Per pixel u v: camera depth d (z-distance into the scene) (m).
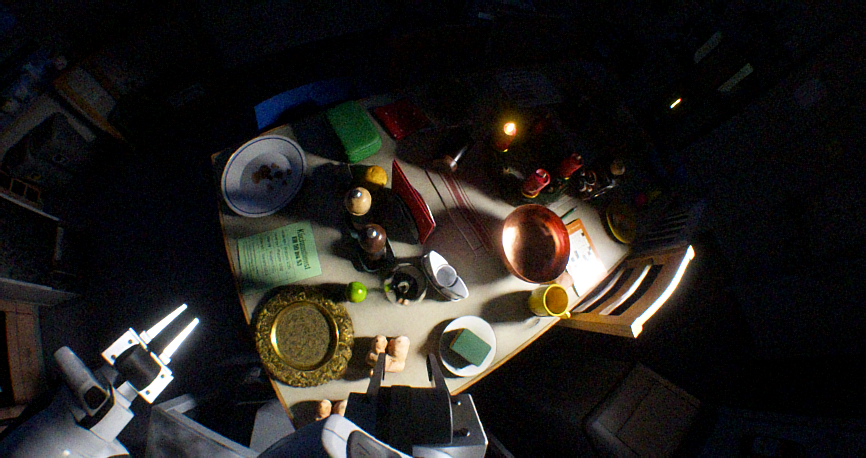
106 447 0.111
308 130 0.723
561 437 0.836
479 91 0.910
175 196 1.218
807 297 0.924
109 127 0.951
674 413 0.520
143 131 1.197
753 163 1.186
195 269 1.111
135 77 1.086
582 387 0.831
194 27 1.109
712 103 1.343
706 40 0.981
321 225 0.630
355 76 1.794
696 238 1.909
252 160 0.650
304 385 0.476
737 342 1.572
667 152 0.958
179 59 1.234
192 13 1.028
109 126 0.948
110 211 1.060
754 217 1.482
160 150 1.292
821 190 0.859
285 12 1.362
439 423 0.123
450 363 0.549
